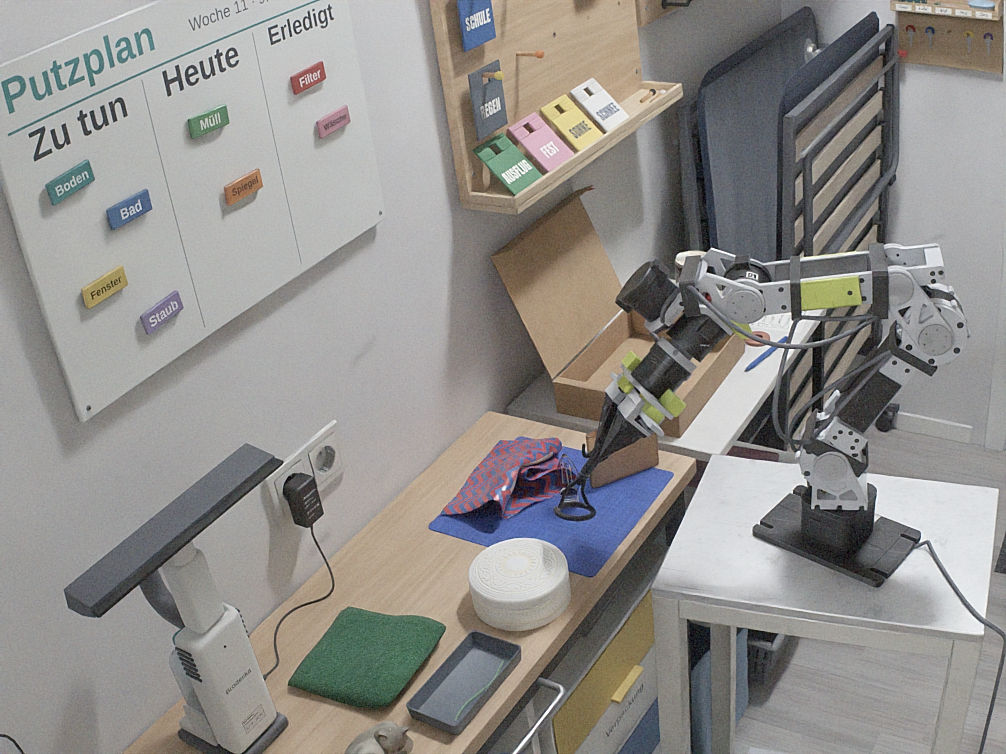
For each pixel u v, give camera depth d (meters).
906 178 2.806
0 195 1.047
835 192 2.439
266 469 1.198
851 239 2.637
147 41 1.147
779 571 1.483
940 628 1.340
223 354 1.366
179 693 1.394
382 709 1.340
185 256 1.263
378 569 1.576
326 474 1.565
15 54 1.024
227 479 1.179
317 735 1.313
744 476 1.675
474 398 1.868
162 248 1.231
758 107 2.391
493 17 1.668
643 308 1.382
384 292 1.615
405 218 1.623
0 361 1.086
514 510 1.649
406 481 1.747
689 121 2.154
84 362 1.165
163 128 1.195
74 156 1.100
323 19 1.373
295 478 1.498
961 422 3.071
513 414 1.941
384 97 1.530
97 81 1.103
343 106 1.433
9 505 1.125
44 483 1.162
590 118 1.974
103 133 1.126
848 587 1.434
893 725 2.263
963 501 1.546
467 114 1.661
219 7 1.223
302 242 1.427
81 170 1.104
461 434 1.855
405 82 1.561
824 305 1.310
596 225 2.114
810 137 2.198
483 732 1.301
